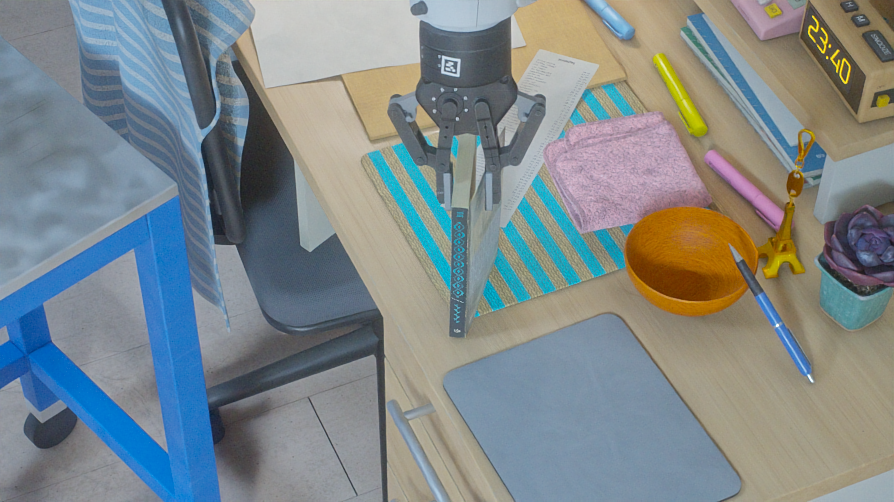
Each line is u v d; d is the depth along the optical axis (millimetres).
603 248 1674
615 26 1889
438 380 1565
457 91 1451
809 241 1685
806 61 1703
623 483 1485
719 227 1640
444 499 1588
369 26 1892
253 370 2405
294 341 2558
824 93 1672
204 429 1996
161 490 2135
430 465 1615
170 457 2042
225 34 1756
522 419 1531
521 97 1457
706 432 1528
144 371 2518
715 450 1510
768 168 1754
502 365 1573
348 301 2014
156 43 1769
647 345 1595
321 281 2013
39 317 2243
